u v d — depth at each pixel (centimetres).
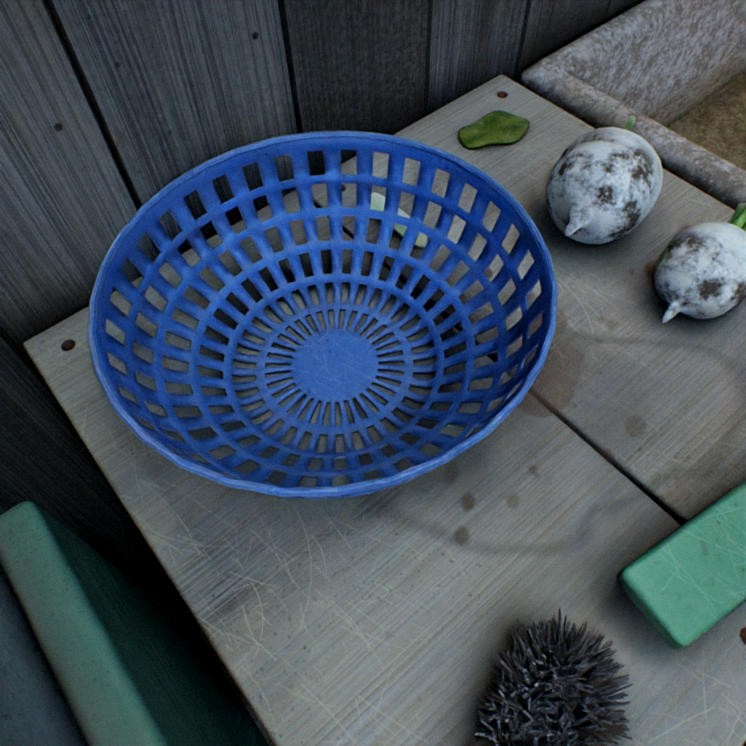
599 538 41.3
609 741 34.5
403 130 65.3
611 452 44.7
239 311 52.9
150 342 45.1
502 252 45.9
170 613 73.9
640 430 45.5
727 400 46.6
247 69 50.9
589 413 46.4
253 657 38.2
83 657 41.4
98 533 80.2
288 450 44.4
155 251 58.2
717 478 43.3
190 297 54.0
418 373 48.9
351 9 53.7
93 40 41.9
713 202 57.9
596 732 33.5
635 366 48.5
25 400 58.2
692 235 47.4
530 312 42.0
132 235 44.4
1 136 42.2
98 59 42.9
